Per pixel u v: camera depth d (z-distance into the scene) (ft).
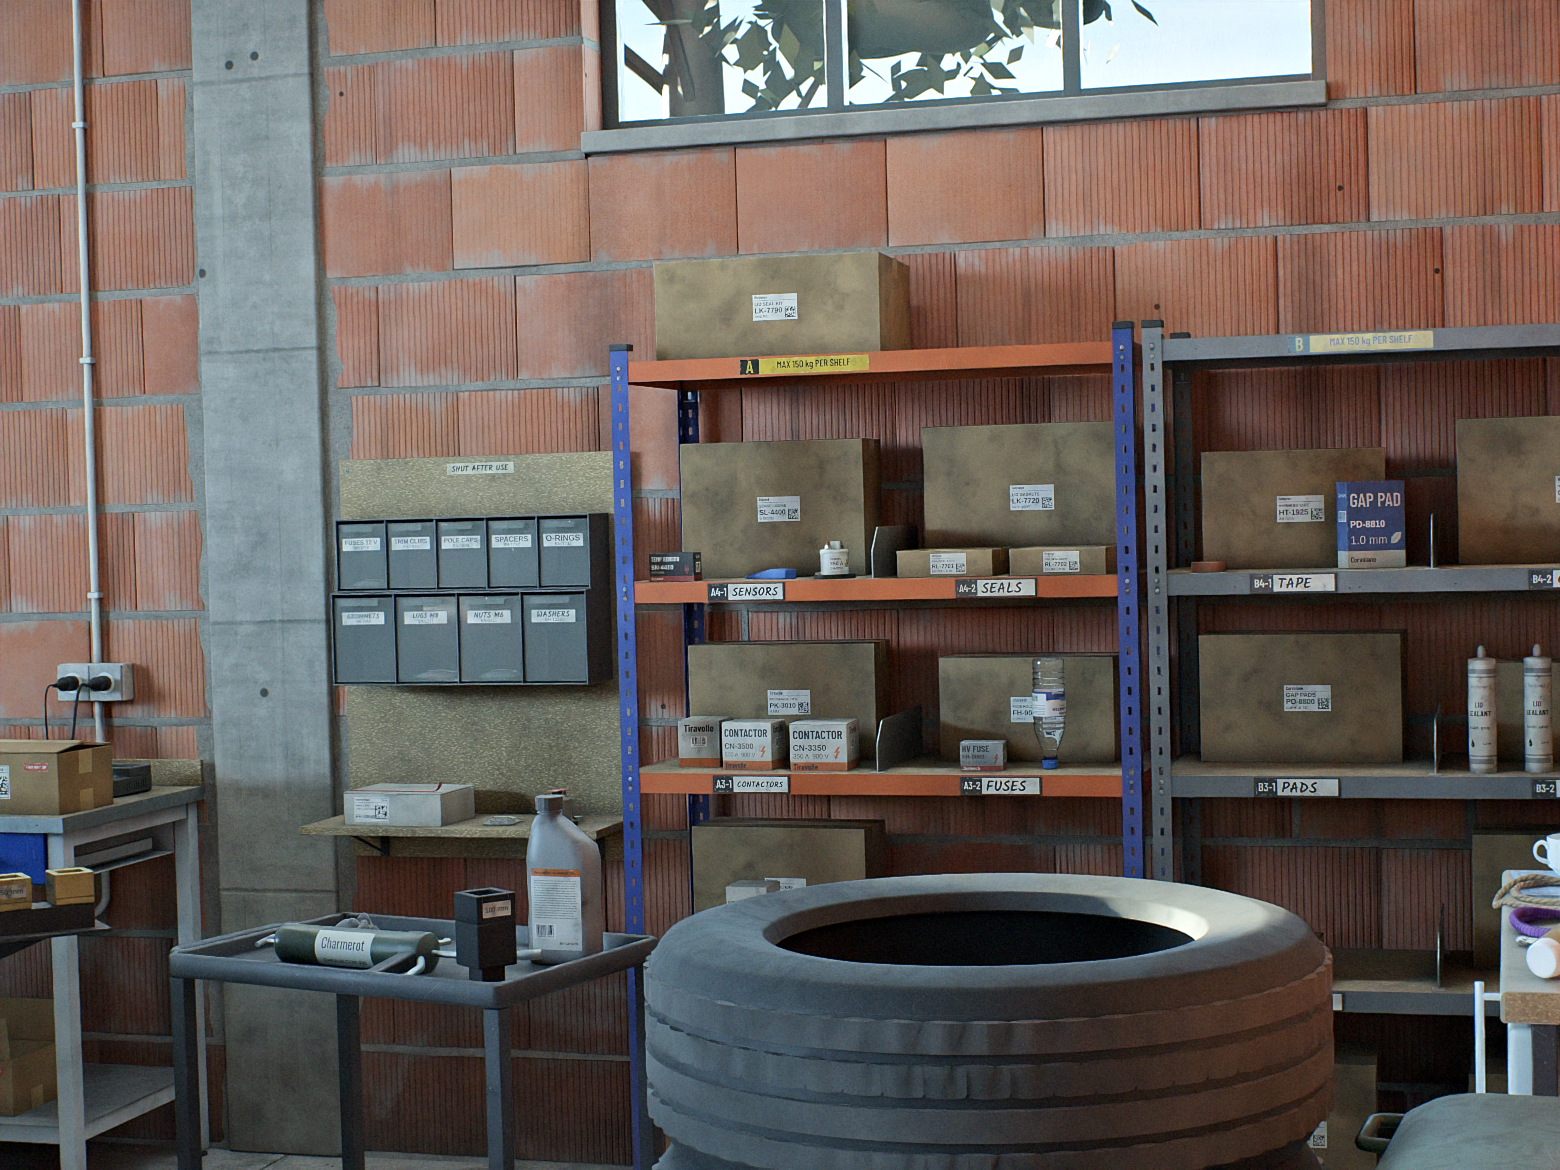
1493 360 16.414
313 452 18.747
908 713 16.992
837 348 16.262
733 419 17.889
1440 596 16.562
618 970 11.783
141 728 19.327
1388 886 16.731
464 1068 18.670
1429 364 16.528
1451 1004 15.115
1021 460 16.770
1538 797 14.920
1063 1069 6.944
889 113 17.400
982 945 9.017
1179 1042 7.059
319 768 18.831
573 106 18.139
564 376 18.236
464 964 11.252
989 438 16.829
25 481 19.529
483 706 18.431
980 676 16.665
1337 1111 15.496
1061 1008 6.971
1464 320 16.458
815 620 17.774
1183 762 16.285
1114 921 8.864
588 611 17.679
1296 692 16.107
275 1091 19.040
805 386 17.732
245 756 19.002
